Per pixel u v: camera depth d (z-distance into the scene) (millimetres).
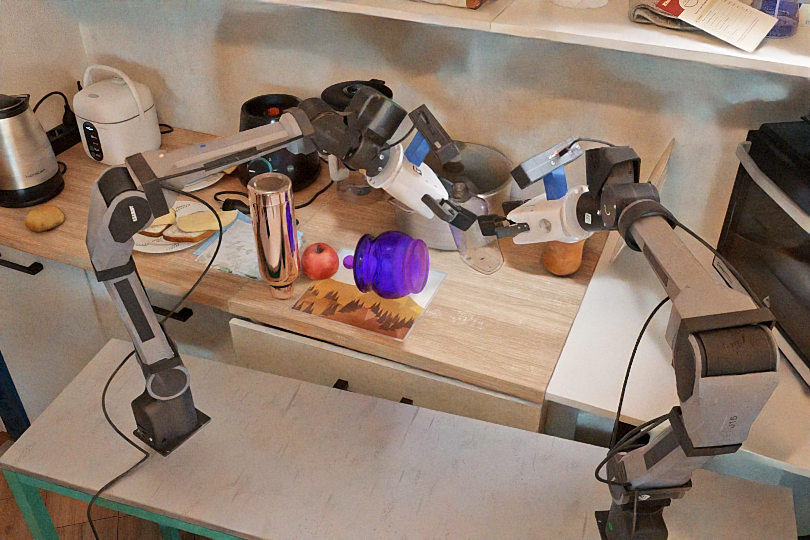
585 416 2018
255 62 1832
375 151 1088
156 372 1094
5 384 2057
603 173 998
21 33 1836
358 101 1067
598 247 1576
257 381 1296
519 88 1599
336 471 1142
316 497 1104
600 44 1236
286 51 1780
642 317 1393
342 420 1224
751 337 733
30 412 2103
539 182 1699
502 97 1625
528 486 1118
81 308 1723
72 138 1948
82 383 1293
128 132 1810
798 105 1397
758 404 744
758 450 1140
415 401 1374
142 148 1858
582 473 1136
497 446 1179
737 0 1344
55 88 1971
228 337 1563
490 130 1679
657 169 1518
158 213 969
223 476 1134
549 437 1193
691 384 737
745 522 1064
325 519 1073
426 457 1162
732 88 1428
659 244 861
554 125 1612
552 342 1339
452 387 1319
